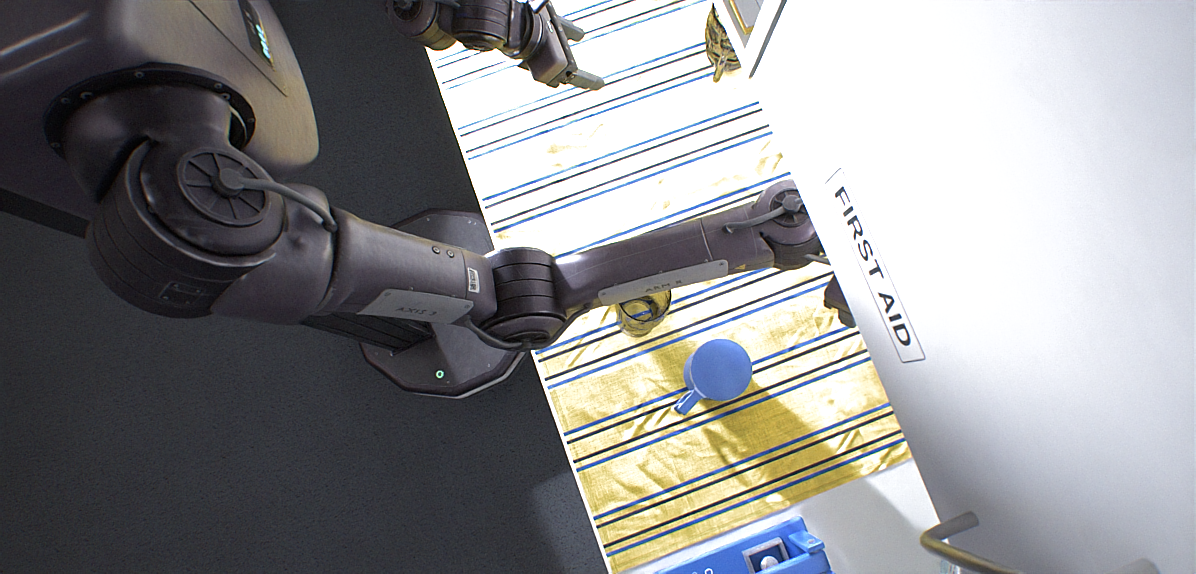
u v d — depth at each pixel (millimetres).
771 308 941
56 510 1793
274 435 1817
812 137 417
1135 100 195
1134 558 262
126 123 357
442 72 1011
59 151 390
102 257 370
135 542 1776
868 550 886
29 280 1904
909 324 378
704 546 891
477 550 1758
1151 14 181
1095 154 216
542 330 595
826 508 896
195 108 380
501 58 1013
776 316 939
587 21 1020
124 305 1886
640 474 907
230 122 408
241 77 458
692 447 912
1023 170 250
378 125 1963
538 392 1824
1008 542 354
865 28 318
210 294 394
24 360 1865
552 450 1798
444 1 683
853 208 396
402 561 1756
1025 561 343
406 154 1946
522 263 591
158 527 1781
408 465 1798
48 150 387
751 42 455
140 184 347
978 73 255
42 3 330
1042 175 241
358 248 453
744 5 474
